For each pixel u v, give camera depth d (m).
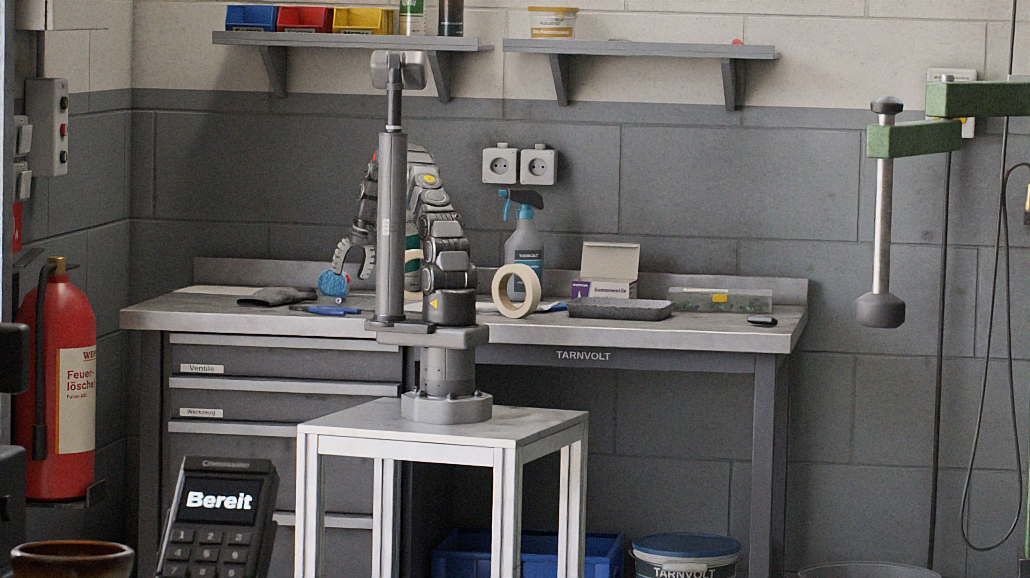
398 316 5.219
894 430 5.987
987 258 5.941
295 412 5.574
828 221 5.969
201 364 5.586
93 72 5.825
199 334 5.555
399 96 5.201
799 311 5.830
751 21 5.953
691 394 6.025
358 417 5.241
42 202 5.534
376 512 5.491
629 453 6.047
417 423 5.186
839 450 6.002
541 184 5.973
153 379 5.598
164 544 2.331
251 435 5.586
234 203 6.092
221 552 2.321
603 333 5.456
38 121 5.402
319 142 6.064
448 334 5.189
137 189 6.111
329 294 5.894
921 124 4.731
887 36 5.928
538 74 6.006
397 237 5.209
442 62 5.927
